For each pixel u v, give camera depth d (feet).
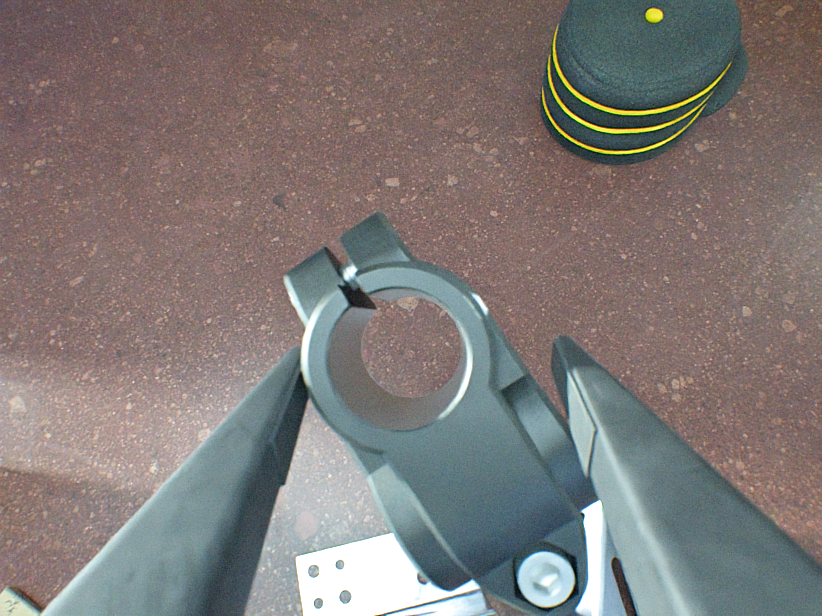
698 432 1.510
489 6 2.189
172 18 2.258
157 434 1.587
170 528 0.339
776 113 1.913
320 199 1.873
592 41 1.582
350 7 2.228
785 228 1.738
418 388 1.599
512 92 2.012
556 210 1.808
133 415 1.612
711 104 1.897
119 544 0.331
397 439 0.476
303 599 1.395
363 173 1.906
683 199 1.799
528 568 0.494
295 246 1.806
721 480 0.347
